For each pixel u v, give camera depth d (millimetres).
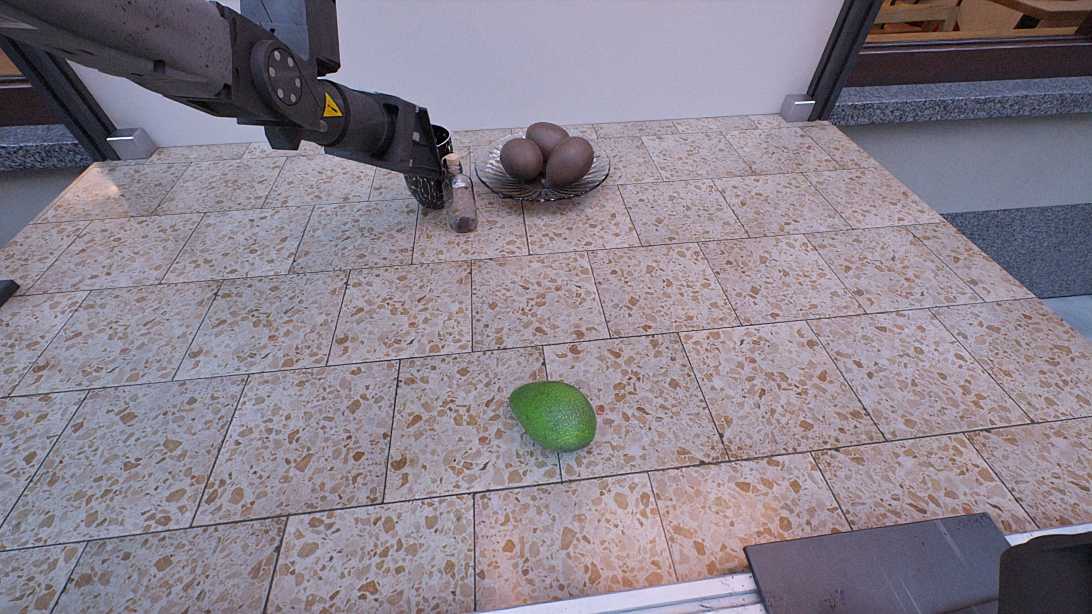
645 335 485
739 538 349
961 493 373
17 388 437
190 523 355
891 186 682
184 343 475
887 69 1030
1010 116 1065
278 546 344
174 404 426
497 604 319
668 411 423
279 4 357
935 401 431
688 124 816
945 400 432
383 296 522
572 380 446
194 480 378
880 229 611
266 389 437
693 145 764
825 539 315
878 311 509
